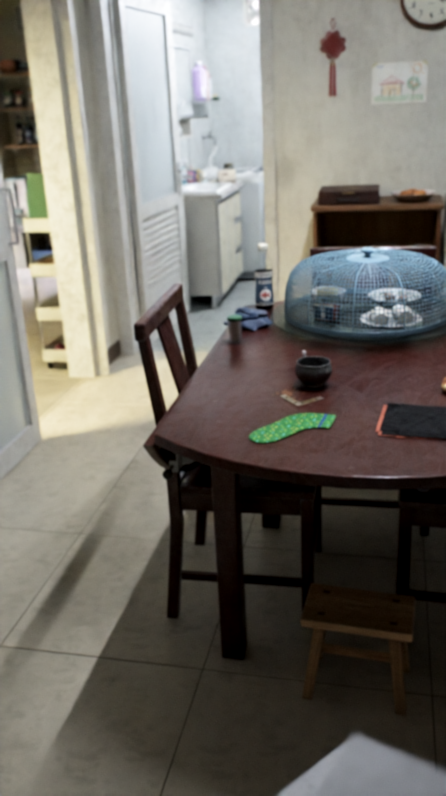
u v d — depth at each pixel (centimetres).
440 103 377.0
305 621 185.8
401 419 165.7
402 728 183.1
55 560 257.7
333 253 240.5
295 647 211.6
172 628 221.7
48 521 282.1
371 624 182.8
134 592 238.8
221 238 538.2
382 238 404.7
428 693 193.2
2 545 268.1
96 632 221.6
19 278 683.8
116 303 453.5
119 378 424.1
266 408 177.5
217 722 187.6
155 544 264.0
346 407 175.8
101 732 186.4
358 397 181.2
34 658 212.5
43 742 184.3
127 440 346.1
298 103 390.9
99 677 204.2
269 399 182.7
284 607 228.3
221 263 540.9
